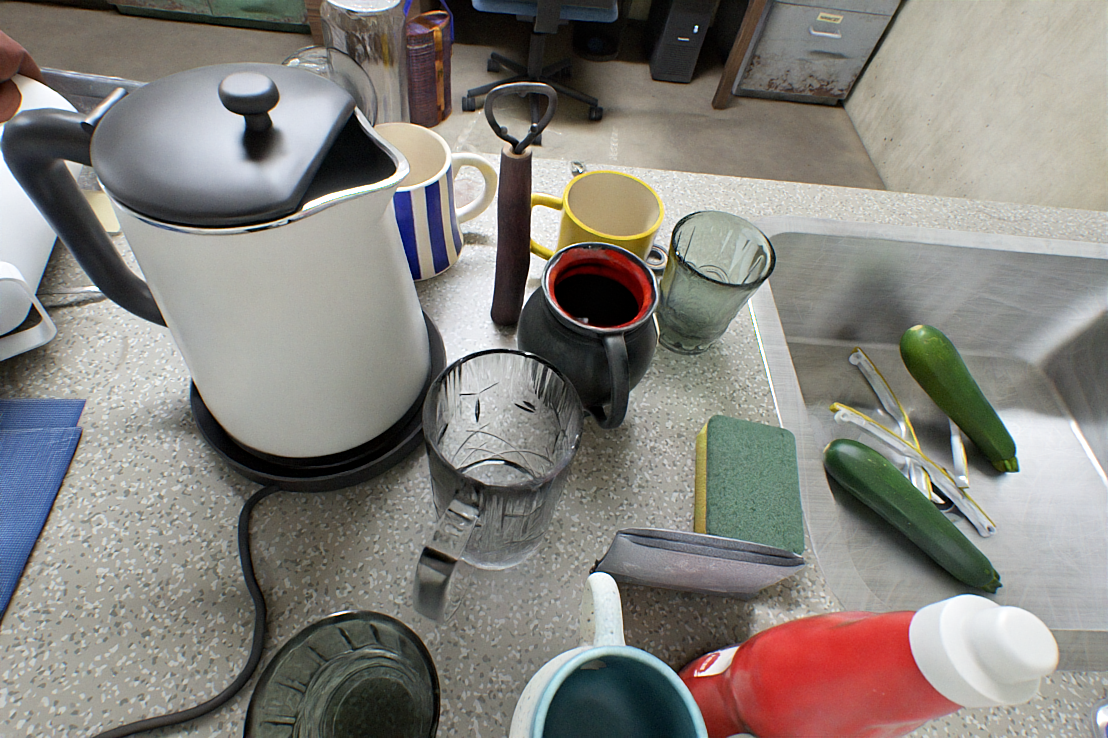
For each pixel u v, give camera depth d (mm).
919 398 702
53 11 2281
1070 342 709
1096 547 613
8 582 337
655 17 2442
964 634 173
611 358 340
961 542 556
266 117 253
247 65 287
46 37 2177
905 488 575
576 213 494
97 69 2098
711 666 300
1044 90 1565
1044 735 353
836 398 689
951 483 619
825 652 215
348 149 328
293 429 344
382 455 387
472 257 530
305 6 2258
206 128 250
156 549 360
